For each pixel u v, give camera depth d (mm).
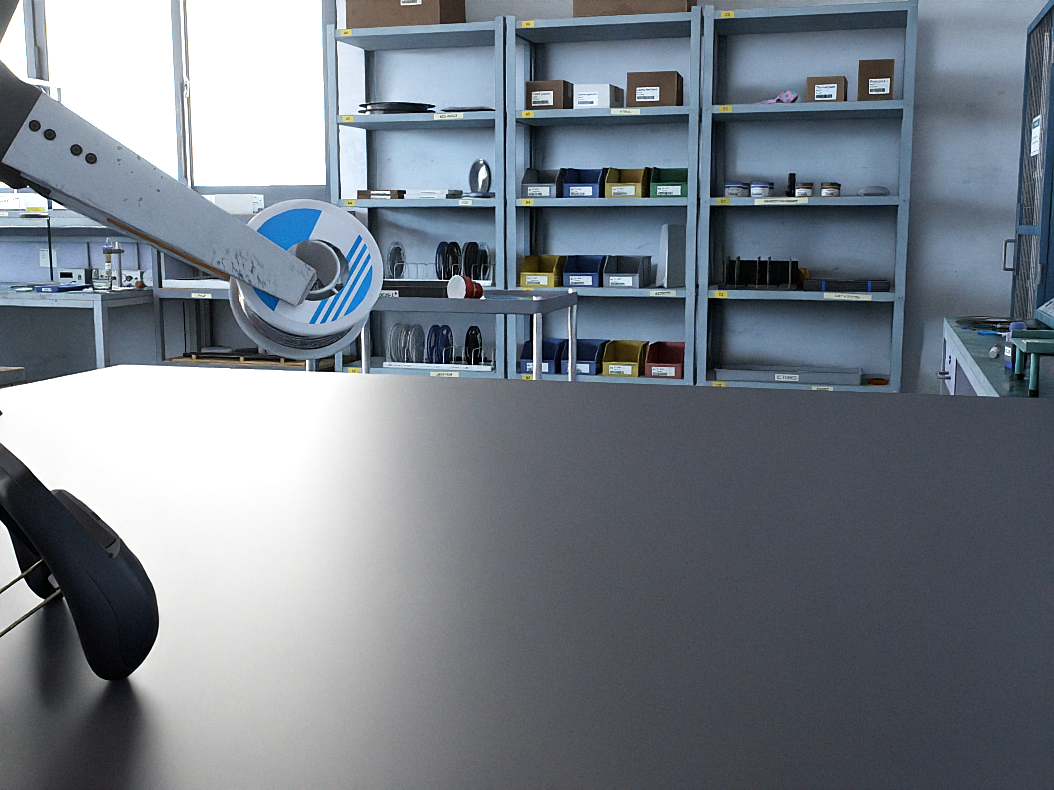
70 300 5027
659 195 4641
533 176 4922
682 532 770
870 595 641
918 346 4815
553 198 4722
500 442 1082
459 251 5077
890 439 1097
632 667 538
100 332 5006
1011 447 1058
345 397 1356
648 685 517
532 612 613
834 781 428
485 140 5208
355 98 5352
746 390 1412
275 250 409
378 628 589
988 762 443
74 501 596
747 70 4850
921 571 685
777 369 4773
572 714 486
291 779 430
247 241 405
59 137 383
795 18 4429
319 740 462
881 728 473
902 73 4685
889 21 4496
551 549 730
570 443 1077
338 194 4981
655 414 1238
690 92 4508
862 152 4769
